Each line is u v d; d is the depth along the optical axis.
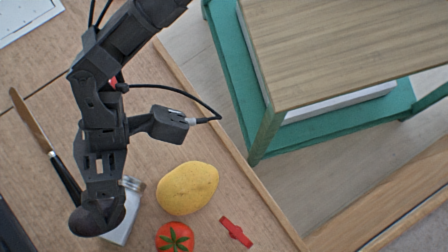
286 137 1.622
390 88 1.553
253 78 1.647
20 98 0.962
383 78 0.954
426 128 1.782
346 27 0.967
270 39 0.962
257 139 1.309
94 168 0.747
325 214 1.739
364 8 0.972
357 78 0.953
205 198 0.892
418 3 0.974
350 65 0.957
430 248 0.840
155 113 0.778
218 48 1.679
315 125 1.628
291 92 0.948
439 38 0.965
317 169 1.759
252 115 1.631
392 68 0.956
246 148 1.767
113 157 0.793
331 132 1.626
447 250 0.839
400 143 1.774
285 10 0.970
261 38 0.962
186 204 0.881
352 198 1.748
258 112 1.632
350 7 0.972
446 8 0.973
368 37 0.964
